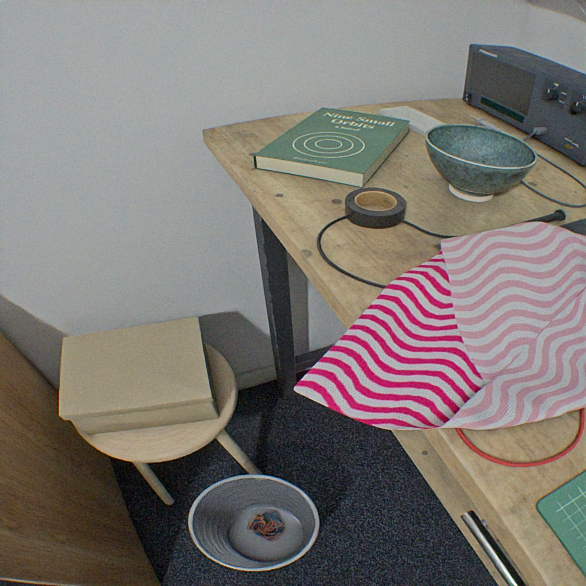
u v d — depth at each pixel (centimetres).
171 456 71.9
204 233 82.9
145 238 78.6
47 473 69.1
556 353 31.9
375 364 32.6
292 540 96.9
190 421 75.9
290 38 57.3
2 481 51.6
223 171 73.7
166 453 72.0
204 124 65.1
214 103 62.7
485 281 34.4
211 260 89.0
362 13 56.5
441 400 29.9
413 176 51.5
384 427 28.3
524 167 39.9
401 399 30.4
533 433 27.7
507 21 63.4
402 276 38.6
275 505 101.3
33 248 70.3
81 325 89.1
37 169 59.5
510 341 32.8
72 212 68.3
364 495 105.8
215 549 80.5
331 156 50.8
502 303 33.2
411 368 32.2
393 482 108.1
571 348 31.9
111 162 64.2
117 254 78.9
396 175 51.6
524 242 33.0
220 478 110.6
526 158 44.3
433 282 37.2
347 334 34.7
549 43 63.5
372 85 69.0
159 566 91.0
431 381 31.1
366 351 33.5
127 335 78.0
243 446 117.6
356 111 66.9
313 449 116.5
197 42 53.2
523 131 63.1
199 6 48.3
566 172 52.9
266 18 53.2
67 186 64.2
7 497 50.2
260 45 56.9
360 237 43.2
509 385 29.8
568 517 22.3
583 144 51.9
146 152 65.3
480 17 61.6
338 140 54.0
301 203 47.6
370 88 69.4
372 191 45.8
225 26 52.4
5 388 69.7
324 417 123.6
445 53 67.1
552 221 45.0
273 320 96.7
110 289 84.8
